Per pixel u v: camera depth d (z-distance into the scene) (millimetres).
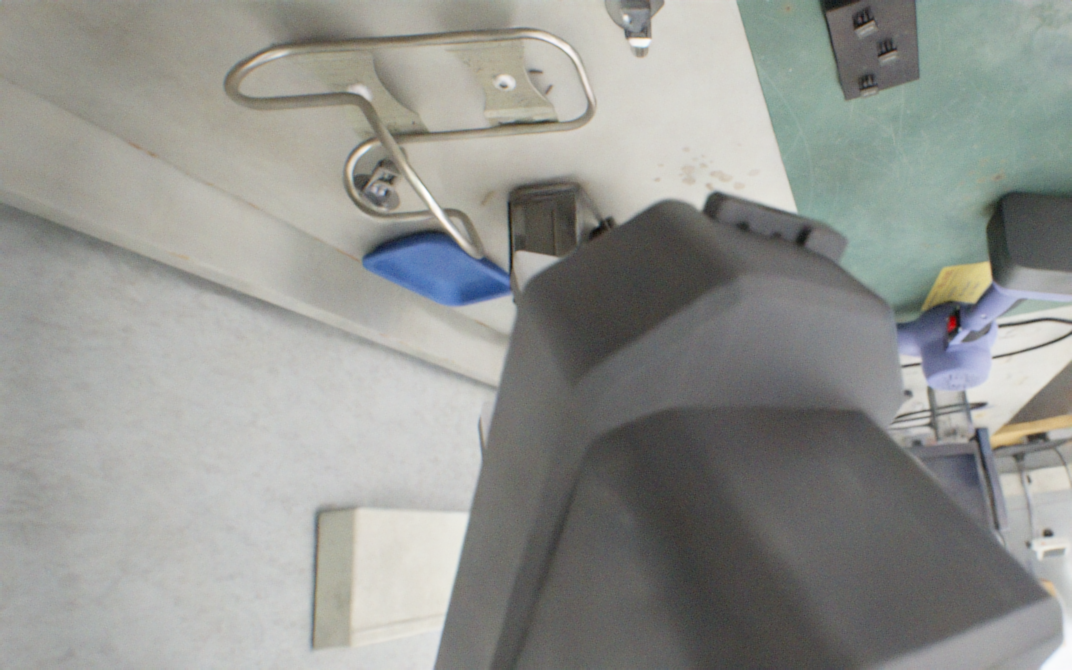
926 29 293
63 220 274
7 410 266
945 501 77
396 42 243
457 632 97
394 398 487
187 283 348
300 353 411
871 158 388
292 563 381
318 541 399
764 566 54
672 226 74
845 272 84
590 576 64
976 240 521
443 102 300
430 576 451
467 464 560
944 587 61
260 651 354
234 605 344
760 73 306
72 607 276
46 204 263
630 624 57
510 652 81
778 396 78
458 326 522
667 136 346
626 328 64
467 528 93
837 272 82
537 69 288
